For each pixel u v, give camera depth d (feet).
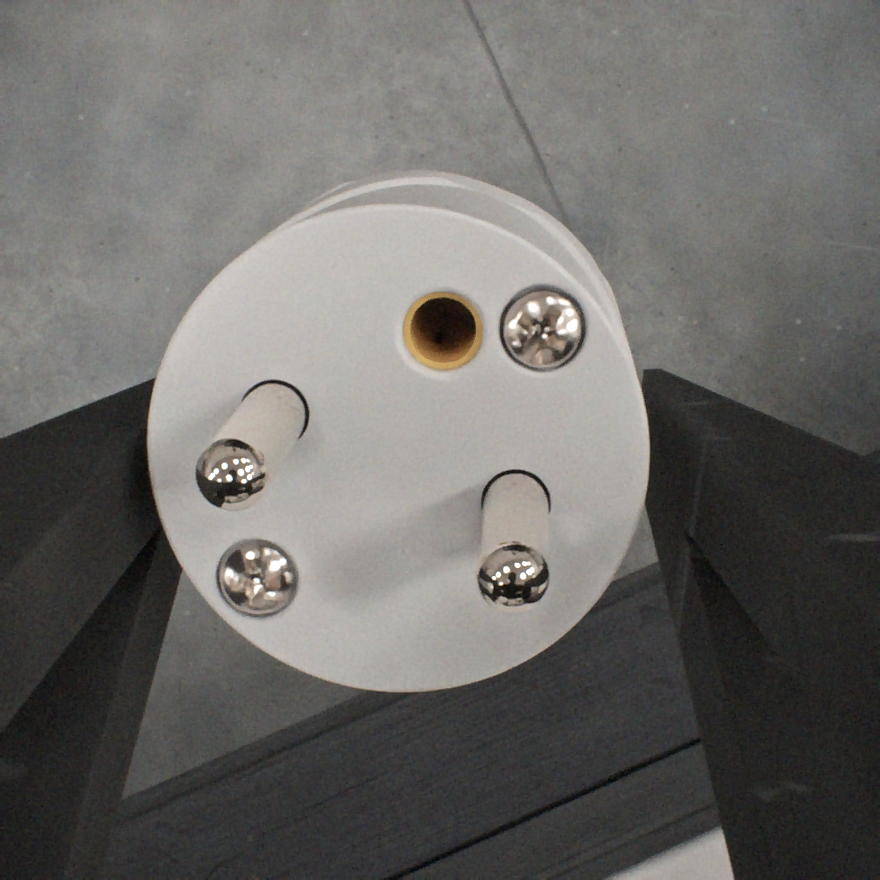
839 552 0.324
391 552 0.395
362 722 2.959
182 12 3.977
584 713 2.964
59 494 0.352
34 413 3.907
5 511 0.339
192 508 0.395
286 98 3.973
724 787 0.401
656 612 2.979
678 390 0.447
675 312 3.975
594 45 4.007
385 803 2.942
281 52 3.980
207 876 2.923
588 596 0.396
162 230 3.944
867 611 0.295
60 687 0.393
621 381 0.382
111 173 3.948
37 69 3.957
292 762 2.941
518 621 0.398
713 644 0.406
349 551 0.396
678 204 3.991
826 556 0.322
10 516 0.336
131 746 0.414
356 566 0.397
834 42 4.029
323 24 3.987
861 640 0.298
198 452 0.391
